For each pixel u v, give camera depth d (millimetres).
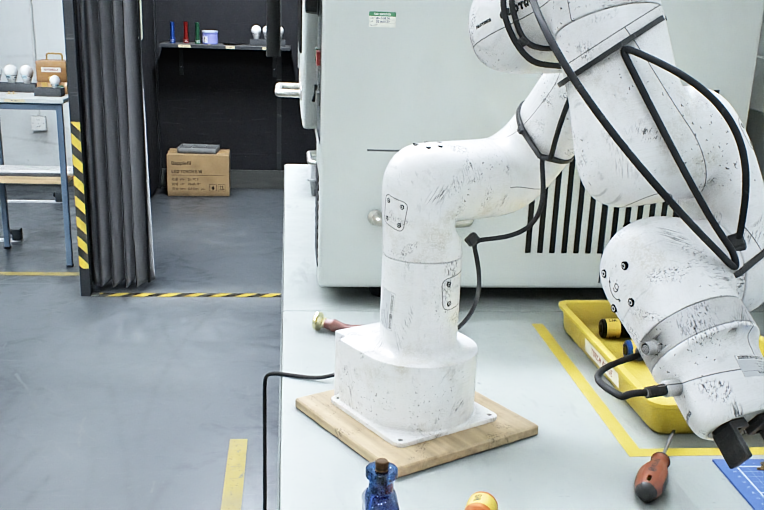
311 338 1207
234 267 4326
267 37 1417
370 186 1299
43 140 5877
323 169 1286
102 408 2828
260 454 2581
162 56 5786
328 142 1275
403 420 916
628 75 642
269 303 3841
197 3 5712
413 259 889
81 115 3660
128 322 3564
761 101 1415
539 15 609
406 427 917
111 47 3729
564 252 1354
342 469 876
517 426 952
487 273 1354
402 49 1247
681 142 642
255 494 2374
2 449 2557
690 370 608
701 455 928
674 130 641
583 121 662
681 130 642
